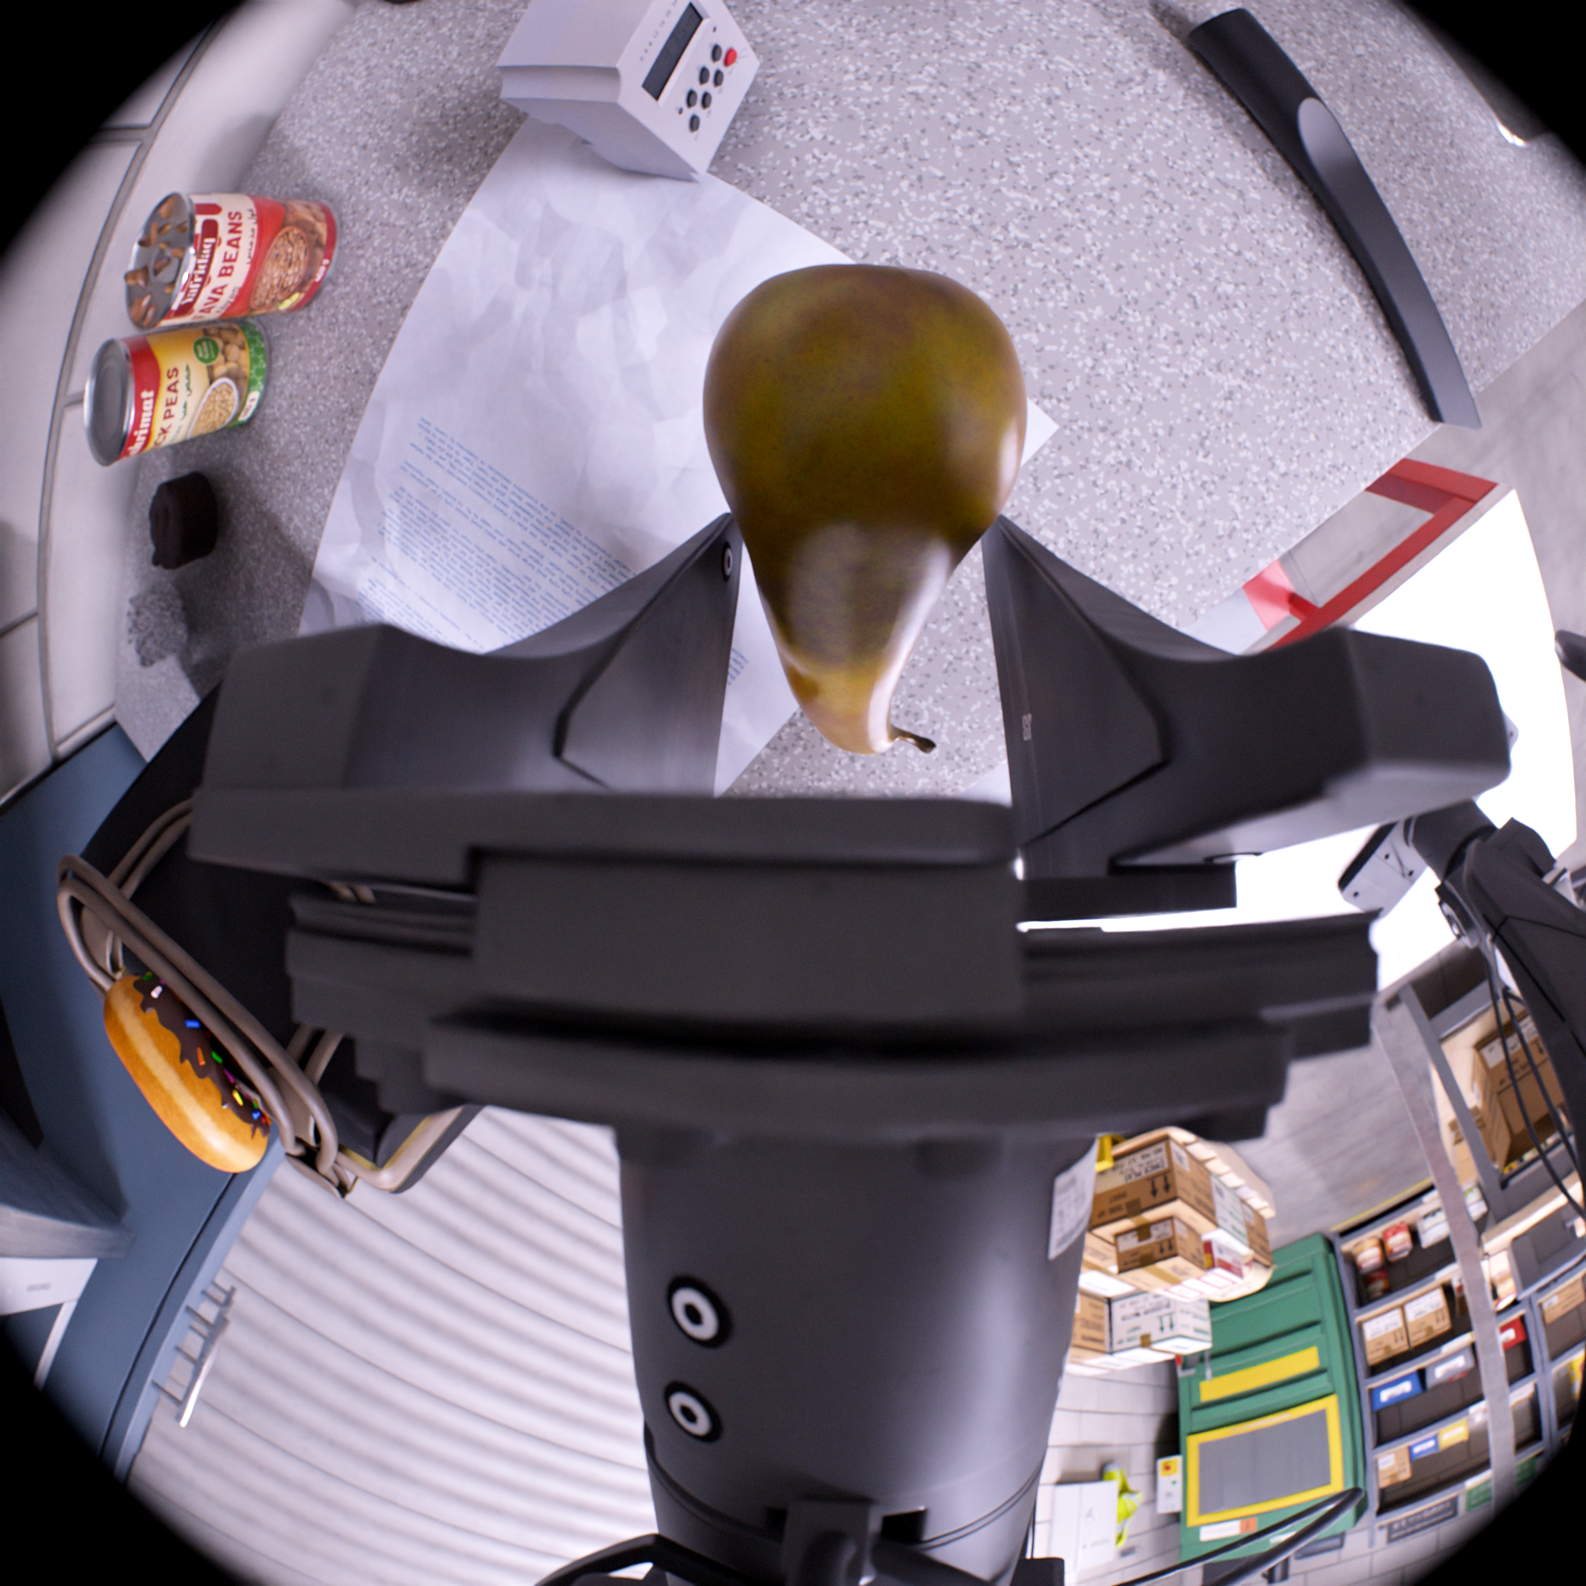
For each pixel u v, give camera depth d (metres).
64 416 0.183
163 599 0.321
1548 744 0.318
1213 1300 2.638
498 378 0.257
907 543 0.108
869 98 0.172
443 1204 1.180
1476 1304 0.693
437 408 0.266
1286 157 0.145
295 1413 0.607
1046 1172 0.053
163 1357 0.221
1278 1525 0.088
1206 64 0.127
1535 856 0.237
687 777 0.116
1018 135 0.173
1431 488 0.316
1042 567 0.102
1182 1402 2.241
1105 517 0.259
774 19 0.149
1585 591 0.805
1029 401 0.238
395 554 0.312
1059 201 0.187
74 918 0.193
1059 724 0.098
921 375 0.086
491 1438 0.868
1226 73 0.119
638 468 0.277
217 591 0.340
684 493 0.281
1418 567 0.294
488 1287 1.132
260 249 0.164
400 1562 0.479
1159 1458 2.156
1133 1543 1.599
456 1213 1.189
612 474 0.279
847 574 0.115
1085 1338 1.800
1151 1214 1.573
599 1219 1.445
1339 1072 1.724
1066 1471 1.792
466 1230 1.184
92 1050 0.303
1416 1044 1.621
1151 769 0.067
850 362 0.085
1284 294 0.185
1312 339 0.192
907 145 0.183
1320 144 0.123
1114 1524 1.512
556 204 0.207
